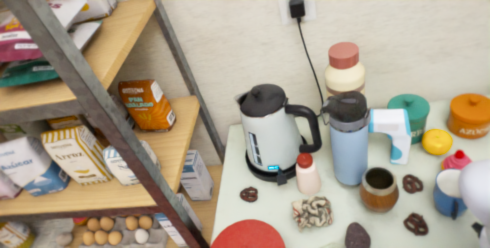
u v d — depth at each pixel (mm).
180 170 826
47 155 822
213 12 841
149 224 1096
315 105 1023
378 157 866
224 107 1062
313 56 904
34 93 592
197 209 1133
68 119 935
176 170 816
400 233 715
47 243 1187
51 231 1222
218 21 857
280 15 831
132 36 680
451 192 740
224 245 698
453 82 922
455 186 727
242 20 849
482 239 539
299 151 874
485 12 781
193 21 863
